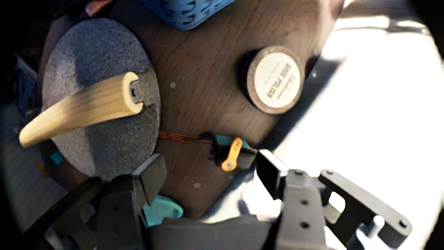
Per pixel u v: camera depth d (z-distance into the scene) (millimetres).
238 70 134
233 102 149
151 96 97
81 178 137
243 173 198
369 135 68
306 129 134
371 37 66
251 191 166
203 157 172
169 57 112
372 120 68
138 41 88
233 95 145
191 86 130
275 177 69
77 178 135
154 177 74
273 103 133
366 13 63
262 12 106
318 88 136
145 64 99
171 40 104
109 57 85
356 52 90
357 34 86
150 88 95
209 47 116
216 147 134
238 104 151
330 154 98
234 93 144
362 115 78
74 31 51
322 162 102
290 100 136
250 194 165
